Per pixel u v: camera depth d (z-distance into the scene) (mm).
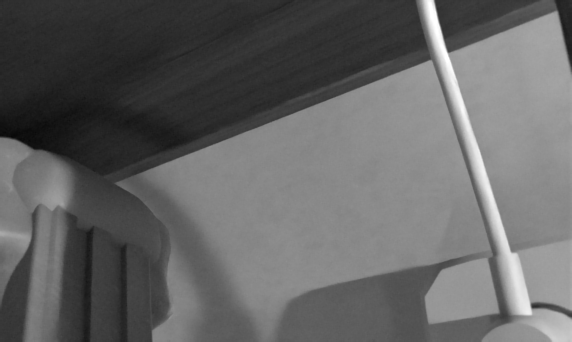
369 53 310
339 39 320
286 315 333
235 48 356
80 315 72
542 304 246
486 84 293
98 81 395
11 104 408
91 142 411
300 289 331
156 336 380
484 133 290
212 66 364
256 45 349
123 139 395
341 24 321
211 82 362
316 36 328
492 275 235
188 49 373
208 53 367
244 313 348
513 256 232
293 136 347
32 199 77
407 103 313
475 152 242
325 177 332
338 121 333
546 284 244
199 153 382
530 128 280
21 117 428
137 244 85
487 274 257
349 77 314
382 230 311
